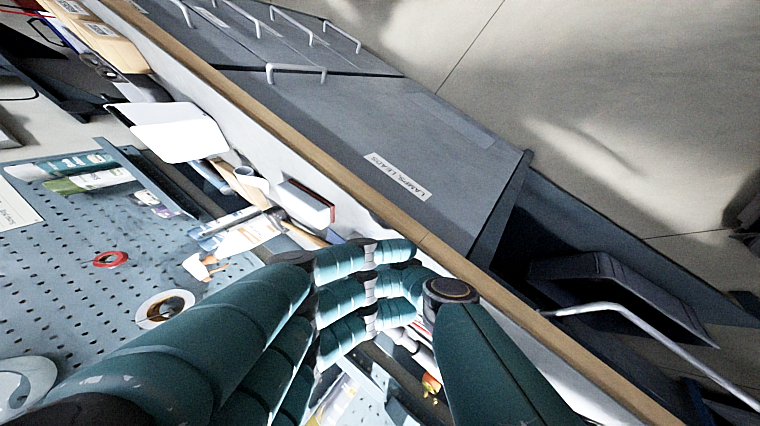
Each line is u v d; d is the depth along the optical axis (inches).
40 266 19.75
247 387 2.32
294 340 3.21
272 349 2.91
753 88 16.96
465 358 2.65
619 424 8.49
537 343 8.01
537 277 30.71
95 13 13.33
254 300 2.42
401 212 9.92
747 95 17.31
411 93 25.10
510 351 2.68
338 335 4.67
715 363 35.13
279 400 2.51
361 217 9.95
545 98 25.11
